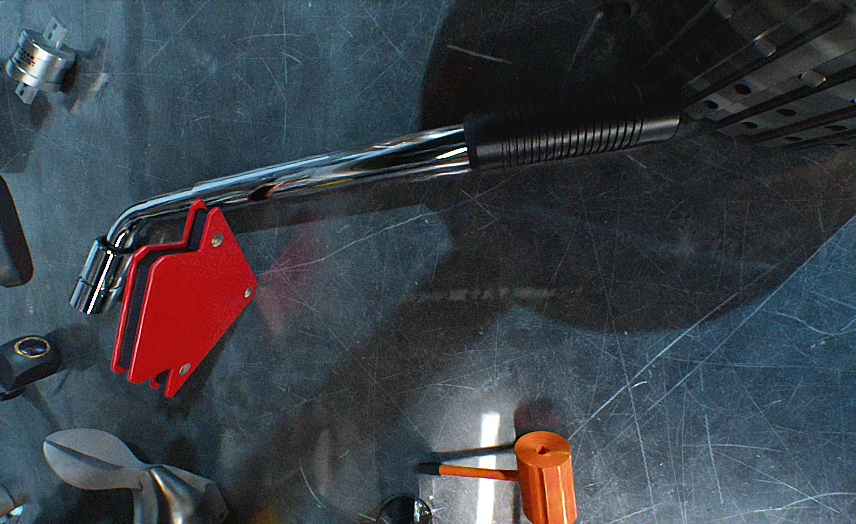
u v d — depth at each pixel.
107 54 0.230
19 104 0.251
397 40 0.192
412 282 0.210
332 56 0.200
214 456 0.261
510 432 0.212
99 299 0.234
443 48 0.188
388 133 0.201
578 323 0.195
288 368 0.236
